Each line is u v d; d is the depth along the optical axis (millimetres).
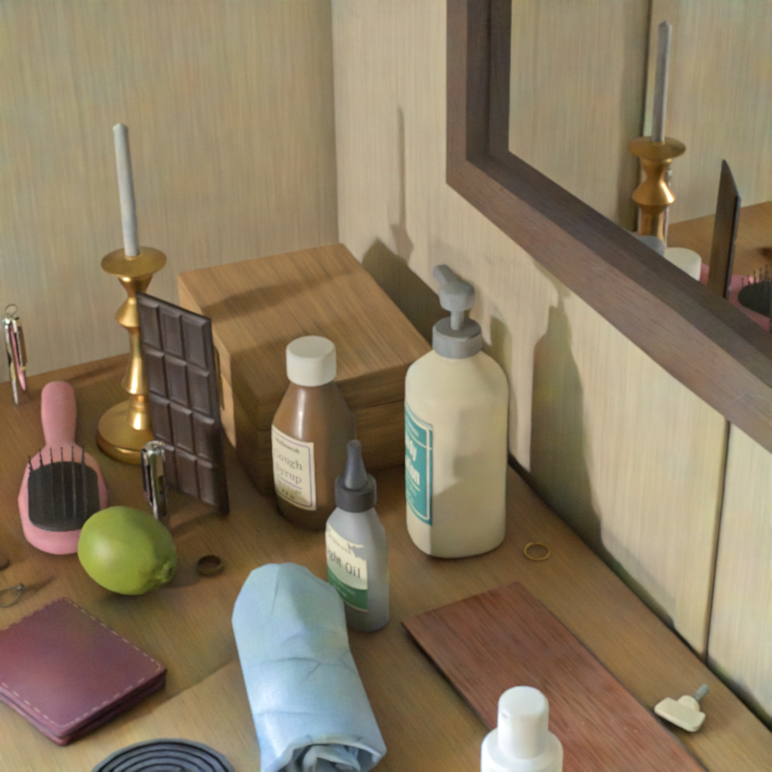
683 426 1157
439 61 1362
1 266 1510
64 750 1119
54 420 1424
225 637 1213
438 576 1269
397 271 1536
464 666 1169
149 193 1539
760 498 1093
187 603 1246
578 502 1322
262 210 1596
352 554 1185
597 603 1239
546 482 1364
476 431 1232
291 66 1542
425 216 1454
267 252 1619
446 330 1223
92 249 1540
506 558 1286
